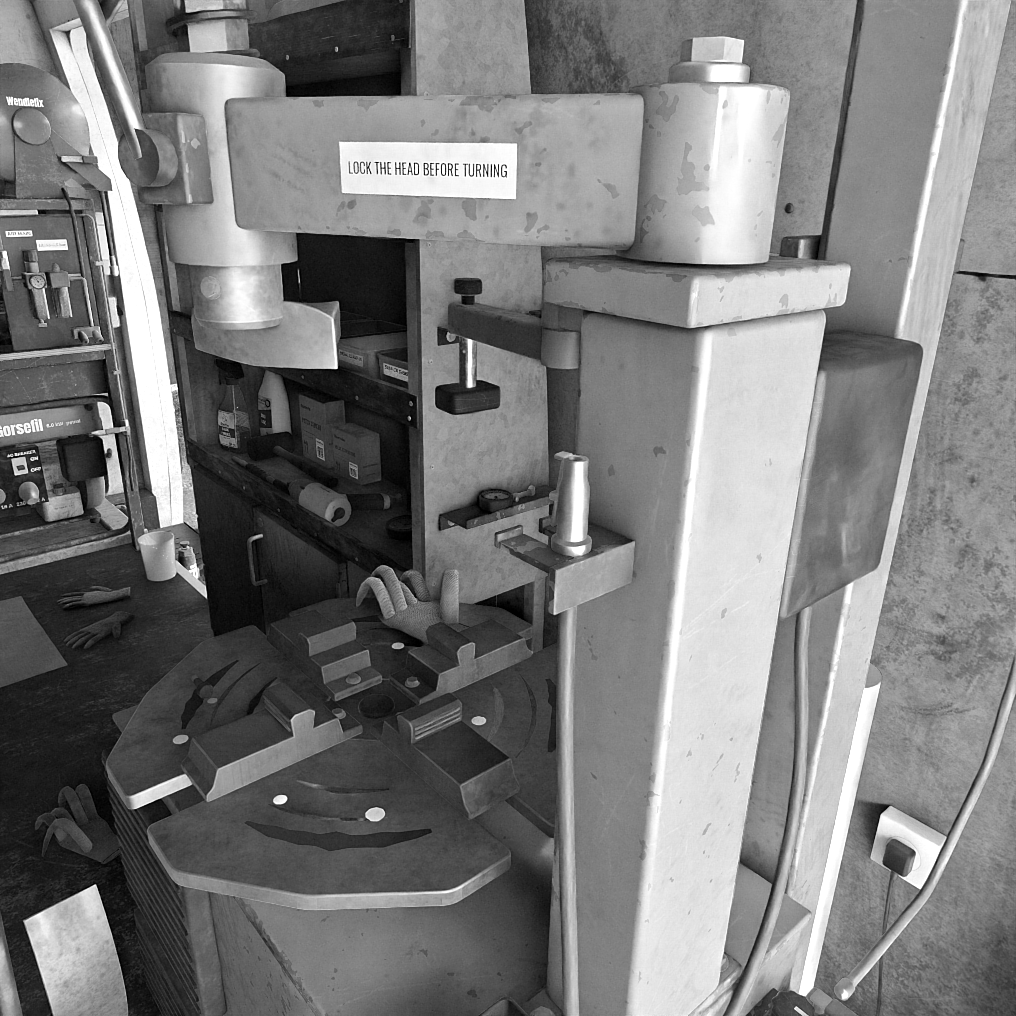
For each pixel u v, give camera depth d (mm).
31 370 2678
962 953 1182
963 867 1150
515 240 506
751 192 454
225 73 543
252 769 882
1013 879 1100
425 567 1462
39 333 2626
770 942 824
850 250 687
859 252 682
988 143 901
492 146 490
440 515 1440
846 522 653
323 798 869
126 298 3284
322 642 1058
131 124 523
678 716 561
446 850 806
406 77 1190
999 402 979
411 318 1319
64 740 2032
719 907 704
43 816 1715
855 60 651
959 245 740
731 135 439
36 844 1720
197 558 3339
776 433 534
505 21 1240
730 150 441
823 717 815
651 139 453
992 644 1050
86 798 1762
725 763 629
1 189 2740
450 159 502
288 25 1385
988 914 1138
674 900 642
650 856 598
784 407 531
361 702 1018
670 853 614
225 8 551
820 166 1050
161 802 1044
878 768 1215
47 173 2535
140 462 3601
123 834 1151
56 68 2978
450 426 1402
